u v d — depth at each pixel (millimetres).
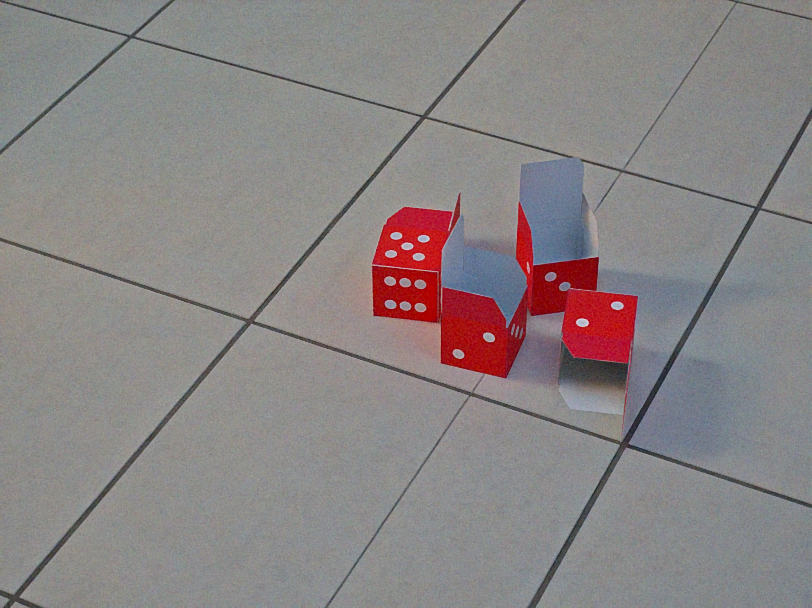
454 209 1399
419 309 1368
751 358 1341
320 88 1622
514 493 1238
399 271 1347
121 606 1164
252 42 1680
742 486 1241
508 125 1574
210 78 1634
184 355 1348
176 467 1259
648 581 1177
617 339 1281
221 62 1656
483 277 1339
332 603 1165
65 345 1358
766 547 1198
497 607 1161
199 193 1502
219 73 1640
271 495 1238
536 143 1553
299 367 1337
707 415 1295
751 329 1366
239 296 1400
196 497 1237
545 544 1202
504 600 1165
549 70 1640
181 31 1695
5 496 1239
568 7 1723
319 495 1238
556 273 1356
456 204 1407
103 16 1717
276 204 1489
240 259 1435
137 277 1418
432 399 1310
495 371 1324
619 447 1272
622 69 1640
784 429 1283
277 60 1656
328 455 1267
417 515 1223
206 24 1704
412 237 1372
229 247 1446
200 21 1709
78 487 1245
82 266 1431
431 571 1185
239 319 1381
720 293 1398
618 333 1286
